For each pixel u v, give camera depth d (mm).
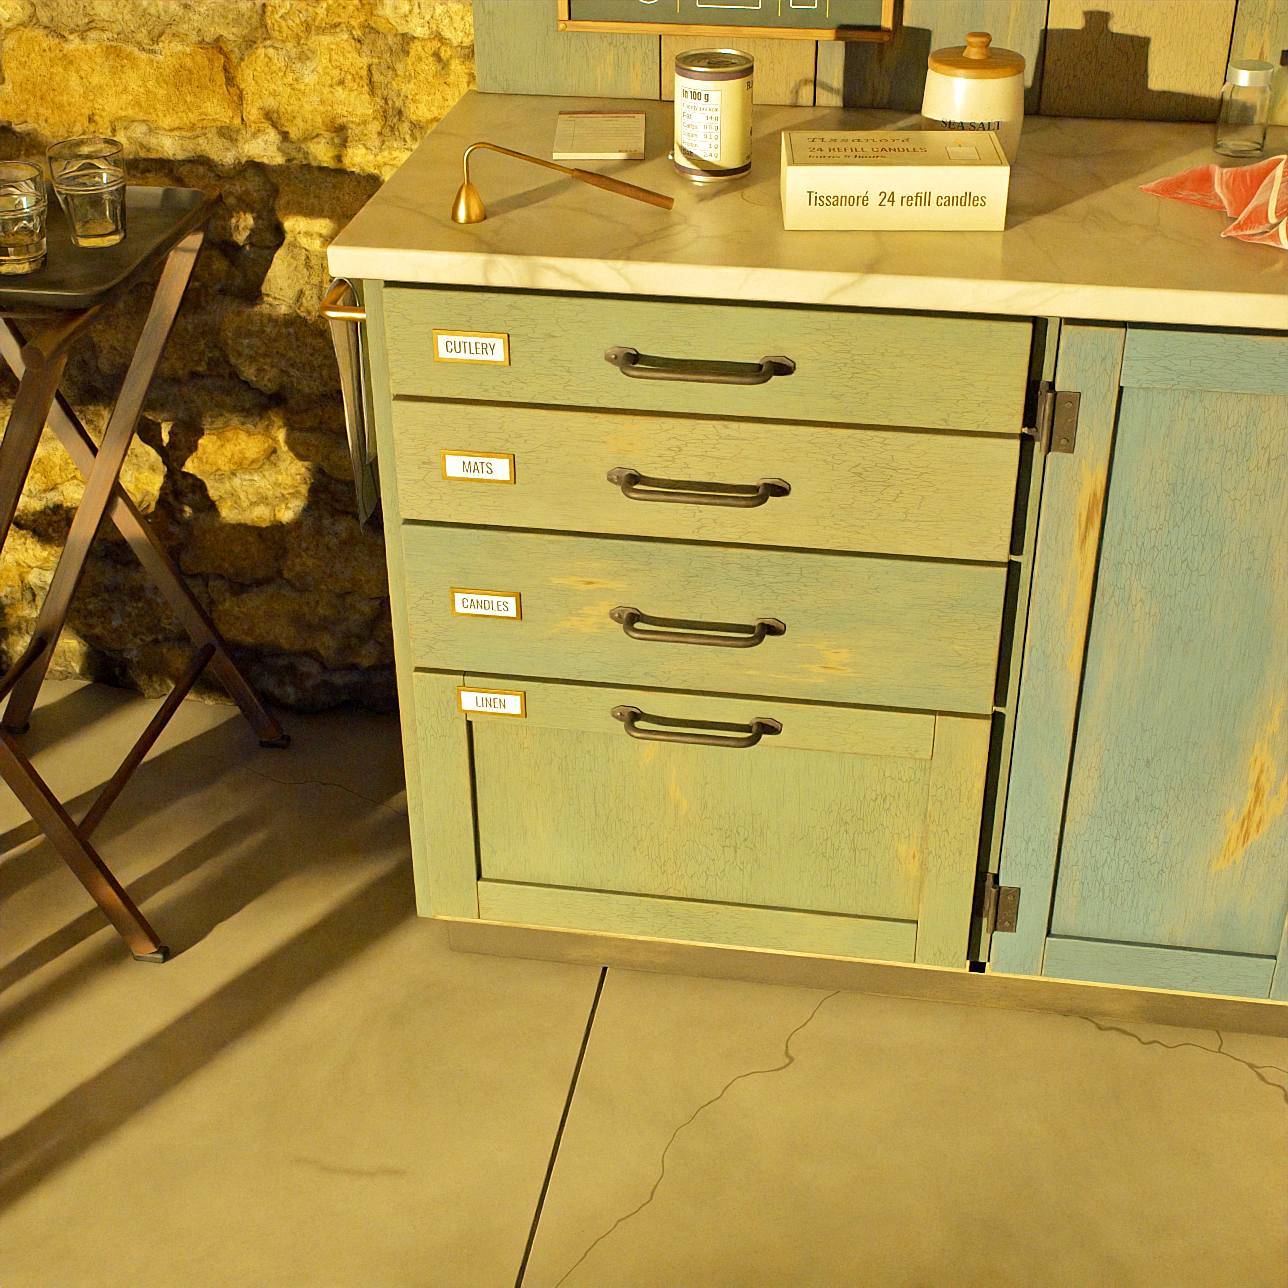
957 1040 2141
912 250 1710
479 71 2140
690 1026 2162
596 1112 2049
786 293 1679
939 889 2024
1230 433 1720
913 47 2051
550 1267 1872
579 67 2119
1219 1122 2033
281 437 2497
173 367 2471
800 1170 1978
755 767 1991
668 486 1829
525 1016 2177
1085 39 2019
